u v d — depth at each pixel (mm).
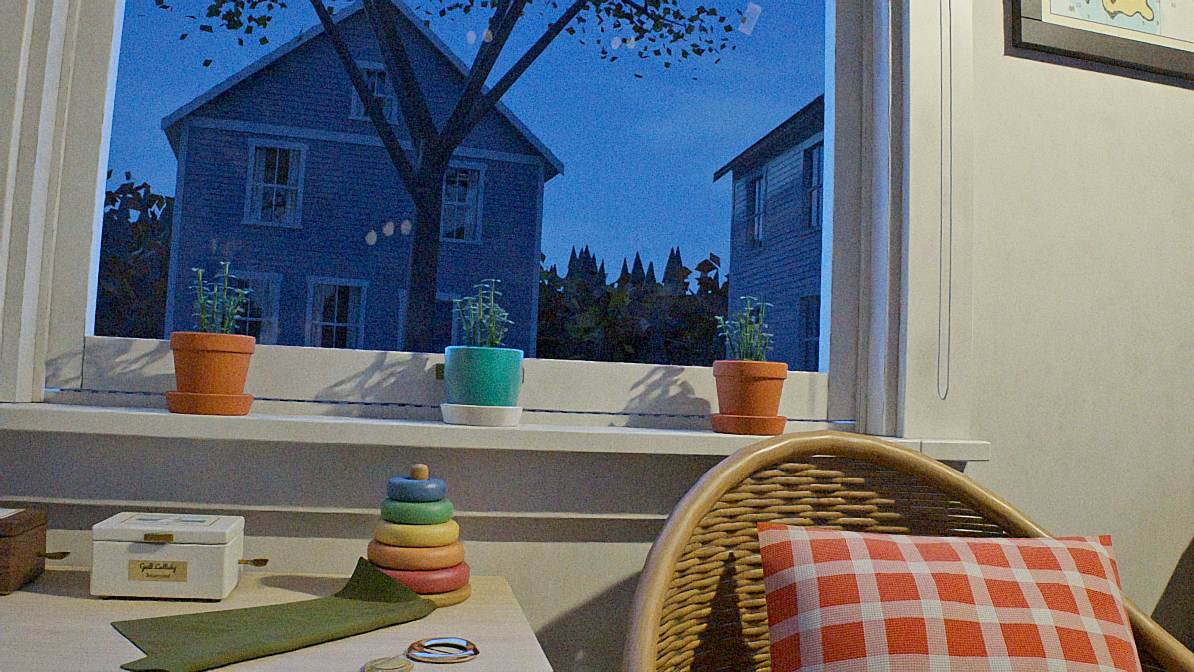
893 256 1091
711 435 972
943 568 791
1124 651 748
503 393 933
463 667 638
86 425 843
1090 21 1155
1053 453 1129
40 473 869
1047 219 1141
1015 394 1120
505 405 938
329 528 944
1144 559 1154
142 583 757
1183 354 1179
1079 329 1144
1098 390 1147
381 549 812
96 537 751
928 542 848
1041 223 1138
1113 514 1145
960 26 1105
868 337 1124
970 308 1091
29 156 895
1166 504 1164
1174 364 1175
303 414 992
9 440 864
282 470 919
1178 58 1175
